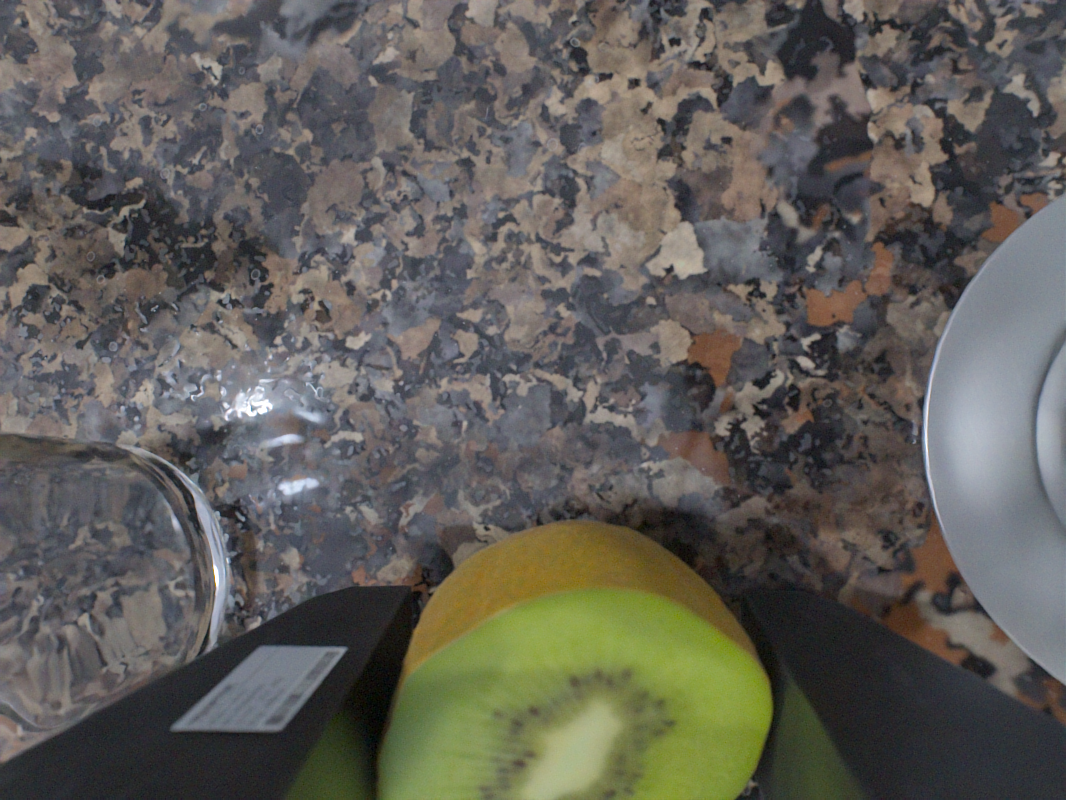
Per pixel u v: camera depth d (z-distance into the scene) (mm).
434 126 152
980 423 133
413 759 108
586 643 101
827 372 140
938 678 101
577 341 146
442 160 152
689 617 100
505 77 151
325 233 154
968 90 139
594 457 145
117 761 83
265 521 153
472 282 150
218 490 155
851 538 138
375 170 153
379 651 112
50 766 83
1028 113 137
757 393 141
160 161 160
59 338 161
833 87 142
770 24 144
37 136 164
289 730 88
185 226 158
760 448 141
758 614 121
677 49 146
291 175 156
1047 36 138
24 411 161
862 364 139
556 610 98
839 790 83
